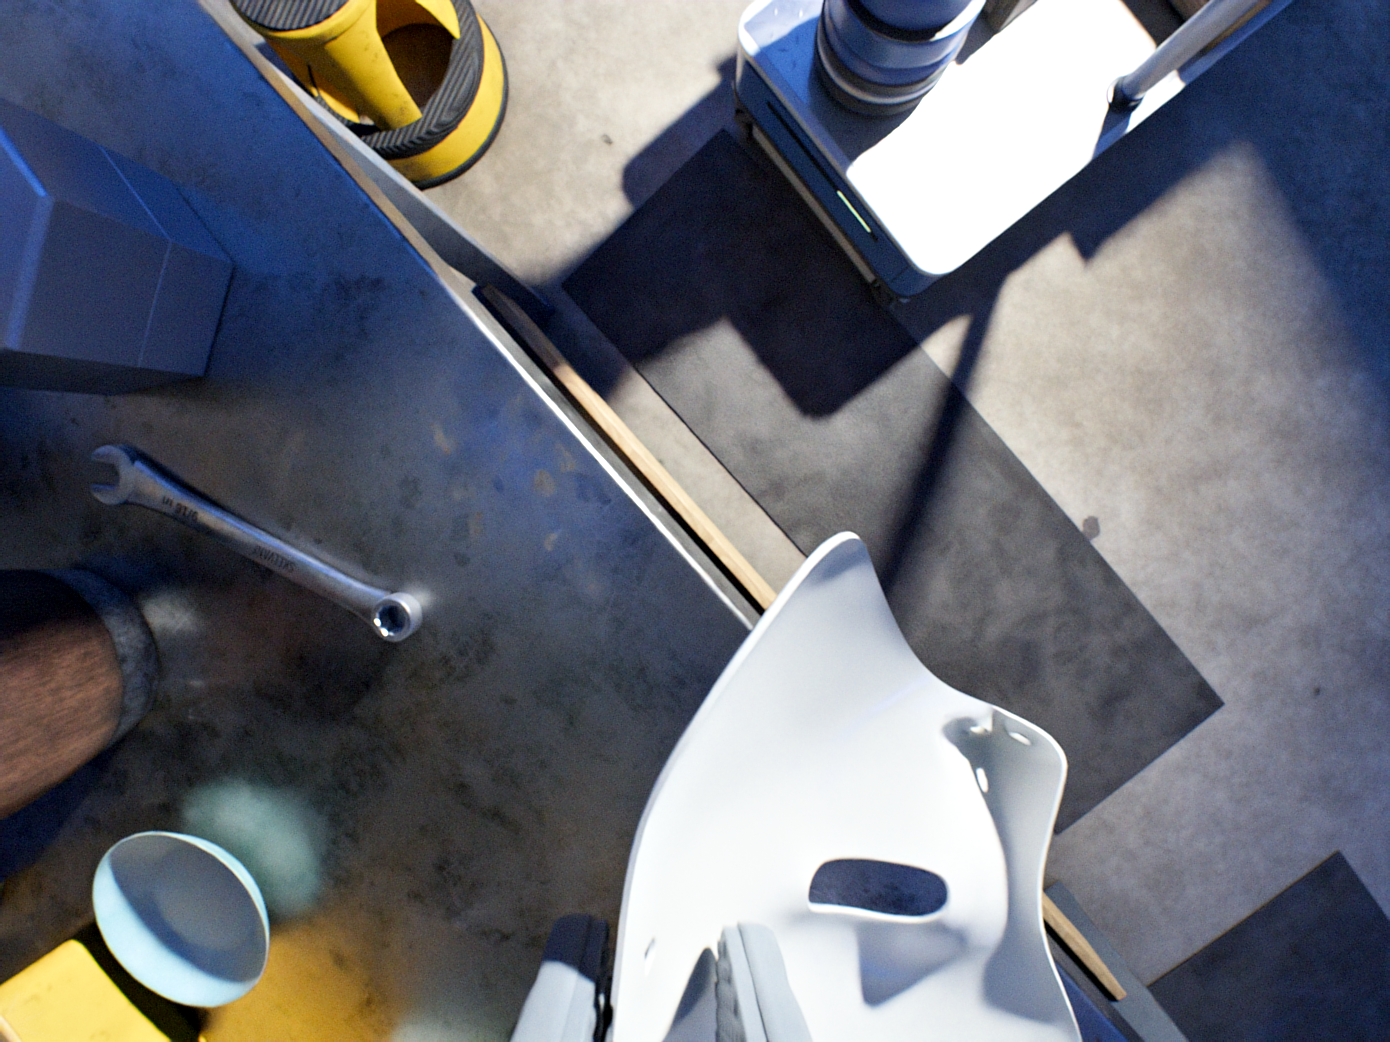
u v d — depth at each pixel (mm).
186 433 276
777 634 118
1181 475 1068
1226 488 1065
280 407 272
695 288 1090
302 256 264
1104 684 1109
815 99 795
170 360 252
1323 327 1025
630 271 1094
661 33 1055
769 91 821
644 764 276
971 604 1112
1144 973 1166
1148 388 1058
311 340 267
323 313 266
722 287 1086
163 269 233
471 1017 297
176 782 295
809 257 1071
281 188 262
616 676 273
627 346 1108
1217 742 1111
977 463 1086
